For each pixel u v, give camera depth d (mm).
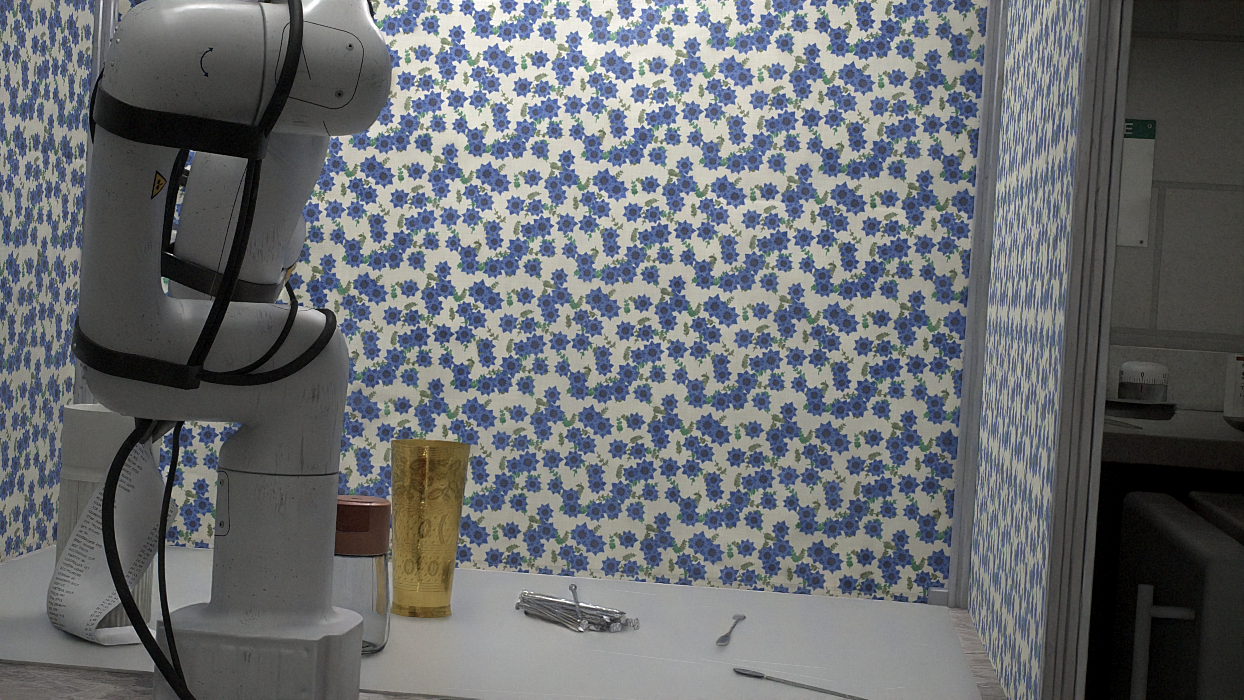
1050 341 1494
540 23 2147
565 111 2146
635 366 2146
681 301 2140
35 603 1782
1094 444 1233
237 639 1301
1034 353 1600
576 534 2157
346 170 2171
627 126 2140
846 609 2033
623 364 2147
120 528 1660
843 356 2124
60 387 2147
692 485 2143
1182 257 2761
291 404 1337
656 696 1548
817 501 2131
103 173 1263
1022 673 1536
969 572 2098
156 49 1235
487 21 2152
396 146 2165
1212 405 2742
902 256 2116
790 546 2135
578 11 2142
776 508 2135
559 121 2147
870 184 2117
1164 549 1769
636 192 2141
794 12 2120
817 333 2126
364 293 2173
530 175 2152
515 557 2164
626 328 2146
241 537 1340
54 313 2117
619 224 2144
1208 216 2756
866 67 2114
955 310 2112
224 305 1295
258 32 1257
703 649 1760
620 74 2140
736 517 2140
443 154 2160
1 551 2019
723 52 2128
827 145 2120
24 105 2004
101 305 1284
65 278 2141
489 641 1735
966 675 1715
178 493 2198
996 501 1846
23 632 1646
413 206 2165
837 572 2131
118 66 1245
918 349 2117
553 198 2150
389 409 2173
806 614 1986
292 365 1327
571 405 2154
